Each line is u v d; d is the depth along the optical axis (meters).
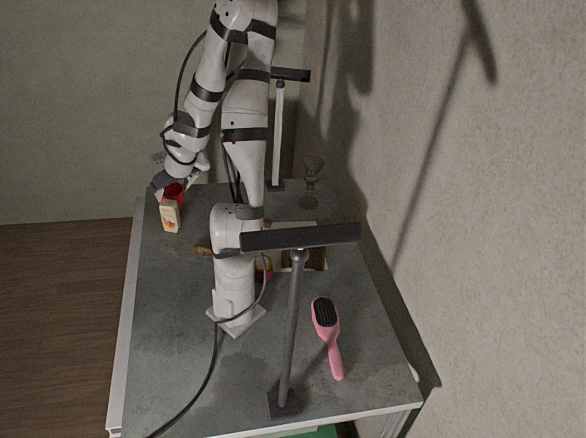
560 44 0.610
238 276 0.926
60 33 1.933
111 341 2.008
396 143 1.163
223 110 0.832
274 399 0.911
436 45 0.933
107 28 1.955
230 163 0.940
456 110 0.874
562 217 0.625
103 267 2.344
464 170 0.859
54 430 1.693
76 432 1.694
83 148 2.314
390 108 1.187
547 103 0.639
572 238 0.610
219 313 1.035
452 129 0.892
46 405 1.764
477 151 0.814
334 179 1.769
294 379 0.961
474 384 0.872
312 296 1.144
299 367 0.984
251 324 1.056
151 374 0.945
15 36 1.908
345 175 1.621
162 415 0.880
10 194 2.415
